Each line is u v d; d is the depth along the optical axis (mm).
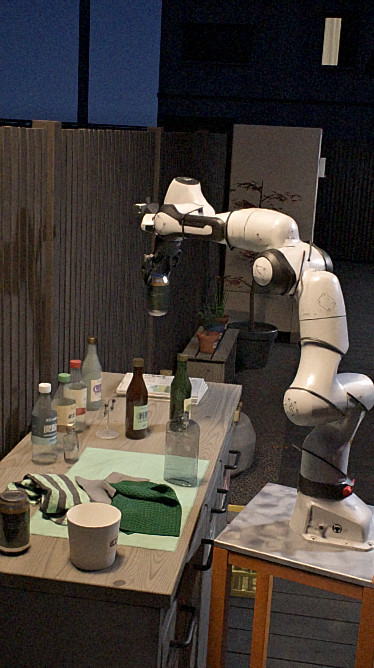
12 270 2270
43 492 1945
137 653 1637
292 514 2063
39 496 1971
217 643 2019
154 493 1952
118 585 1615
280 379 6181
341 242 12128
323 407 1892
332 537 1981
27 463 2169
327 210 12058
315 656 2909
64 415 2223
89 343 2555
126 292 3687
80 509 1724
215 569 1980
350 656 2919
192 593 2117
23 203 2311
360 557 1919
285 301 7177
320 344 1921
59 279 2709
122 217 3489
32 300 2455
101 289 3242
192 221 2158
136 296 3907
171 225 2209
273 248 1987
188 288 5519
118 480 2071
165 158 4313
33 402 2553
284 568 1903
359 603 3255
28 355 2462
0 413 2276
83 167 2864
